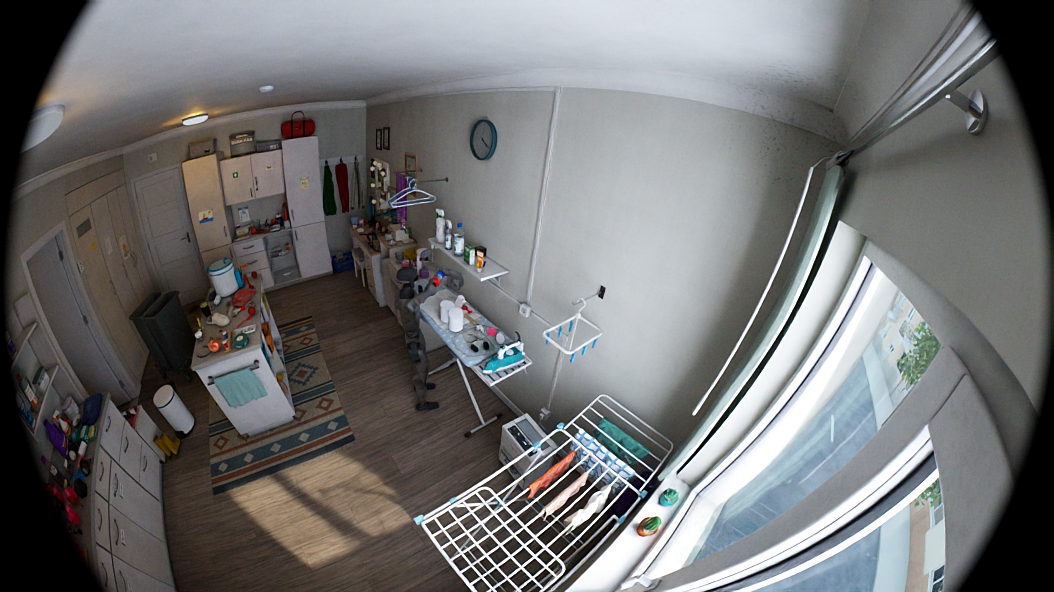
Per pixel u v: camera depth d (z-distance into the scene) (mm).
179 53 310
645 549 848
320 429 2018
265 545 1050
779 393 753
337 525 1401
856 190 419
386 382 2632
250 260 3082
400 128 2917
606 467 1260
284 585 876
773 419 738
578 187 1484
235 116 2420
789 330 713
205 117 1622
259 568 885
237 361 1481
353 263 4358
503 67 1382
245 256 3007
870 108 307
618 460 1269
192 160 1981
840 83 365
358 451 1956
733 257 1016
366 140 3980
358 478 1761
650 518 876
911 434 107
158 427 1258
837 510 159
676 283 1232
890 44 124
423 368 2193
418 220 3054
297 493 1490
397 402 2461
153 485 751
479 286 2447
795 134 708
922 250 125
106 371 942
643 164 1194
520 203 1833
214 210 2459
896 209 199
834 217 606
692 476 1080
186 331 1904
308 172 3230
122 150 1211
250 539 1027
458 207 2382
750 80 669
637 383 1521
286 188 3101
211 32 312
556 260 1738
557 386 2038
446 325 2099
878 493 123
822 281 610
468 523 1654
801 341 686
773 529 253
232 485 1289
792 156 743
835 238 557
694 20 435
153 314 1516
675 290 1244
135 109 478
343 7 470
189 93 745
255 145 2763
